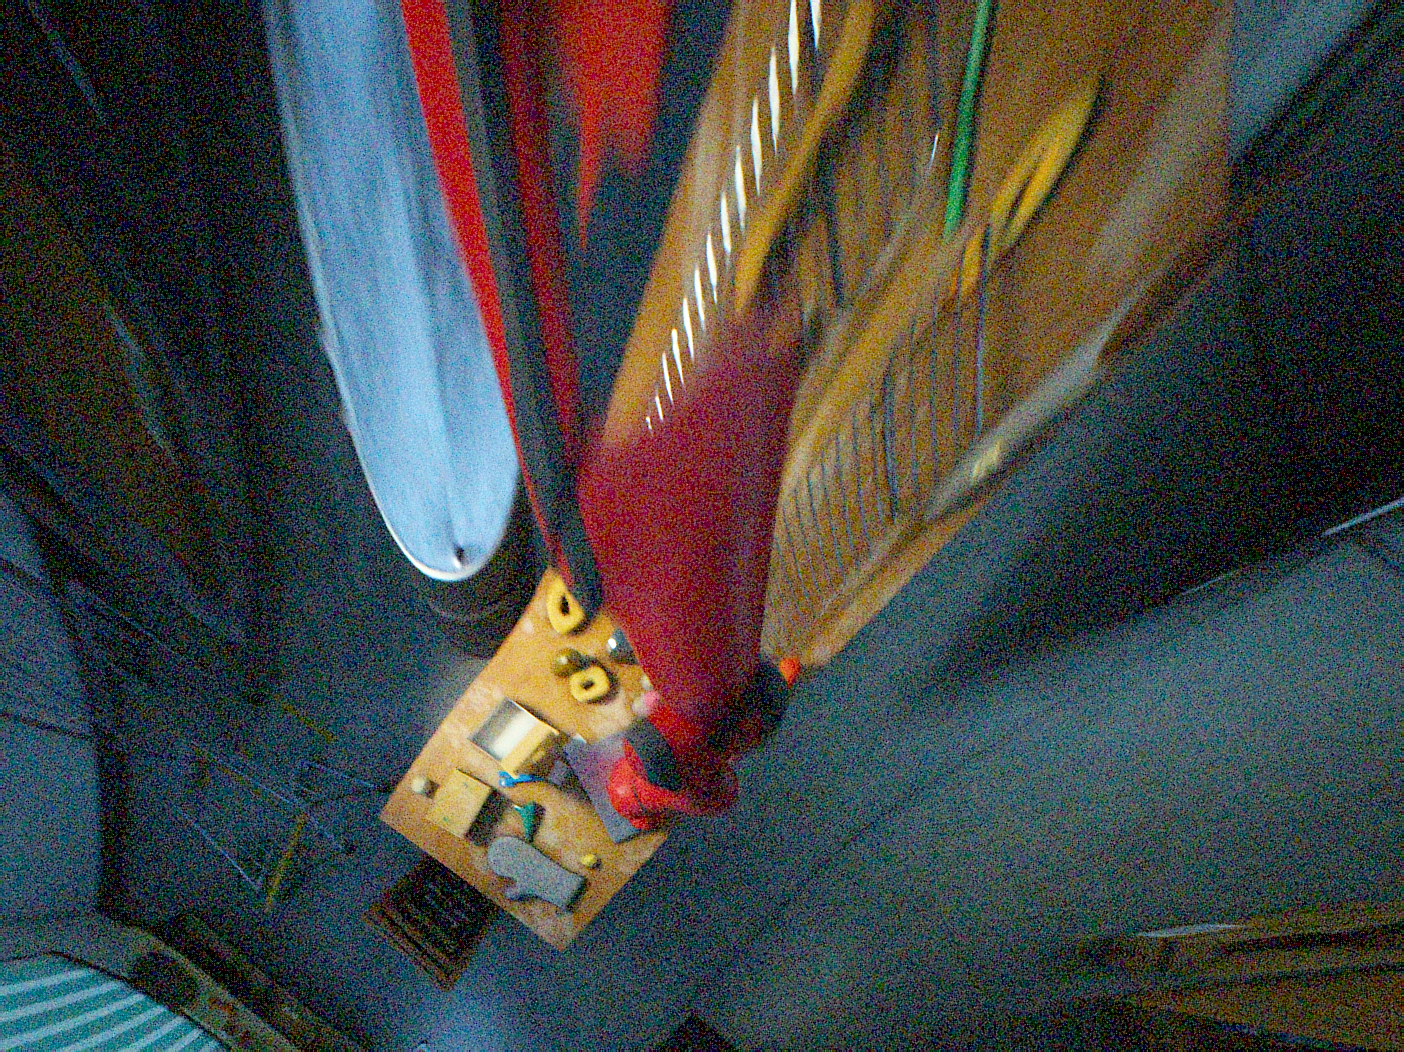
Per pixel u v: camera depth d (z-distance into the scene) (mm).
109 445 1257
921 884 1882
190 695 1818
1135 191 739
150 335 1292
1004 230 729
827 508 775
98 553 1197
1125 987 2077
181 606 1493
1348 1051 1982
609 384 1319
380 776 1954
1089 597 1486
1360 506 1372
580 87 391
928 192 726
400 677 1697
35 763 1841
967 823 1751
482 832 1184
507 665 944
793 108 712
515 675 956
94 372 1231
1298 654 1576
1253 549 1439
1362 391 1401
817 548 809
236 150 1334
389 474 942
